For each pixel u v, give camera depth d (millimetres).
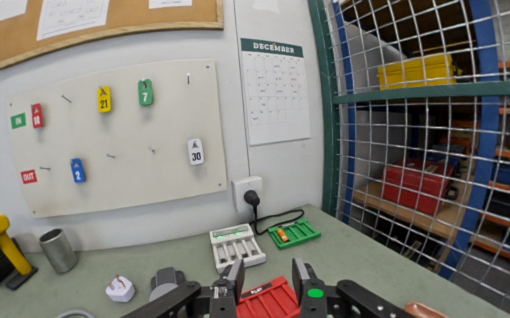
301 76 488
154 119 363
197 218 449
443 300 125
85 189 321
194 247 394
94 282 242
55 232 274
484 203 675
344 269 271
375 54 619
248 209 456
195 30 367
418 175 381
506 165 532
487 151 163
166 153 385
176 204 423
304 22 466
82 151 309
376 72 633
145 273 296
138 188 372
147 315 54
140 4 293
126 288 226
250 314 208
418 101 416
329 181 546
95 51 288
